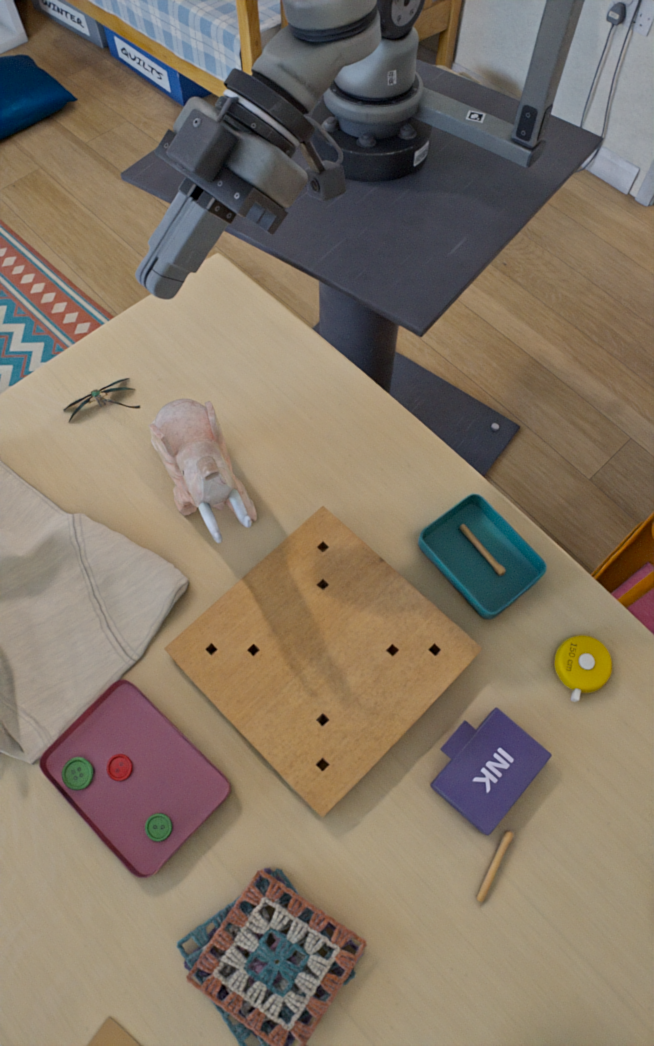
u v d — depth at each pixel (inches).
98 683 21.84
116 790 20.44
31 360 70.07
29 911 19.05
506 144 29.92
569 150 34.78
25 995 18.07
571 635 22.41
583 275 74.36
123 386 27.08
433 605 22.16
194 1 68.42
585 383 67.80
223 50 68.15
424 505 24.56
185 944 18.68
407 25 27.79
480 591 22.98
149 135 87.12
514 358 69.21
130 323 28.51
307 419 26.20
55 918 18.97
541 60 25.79
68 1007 17.94
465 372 68.48
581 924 18.64
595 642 21.69
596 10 68.39
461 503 23.75
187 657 21.58
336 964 18.04
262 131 15.83
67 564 23.44
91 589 23.04
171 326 28.36
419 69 38.32
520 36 77.36
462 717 21.38
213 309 28.71
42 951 18.57
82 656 22.23
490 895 19.09
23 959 18.48
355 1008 17.88
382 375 50.91
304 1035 17.10
